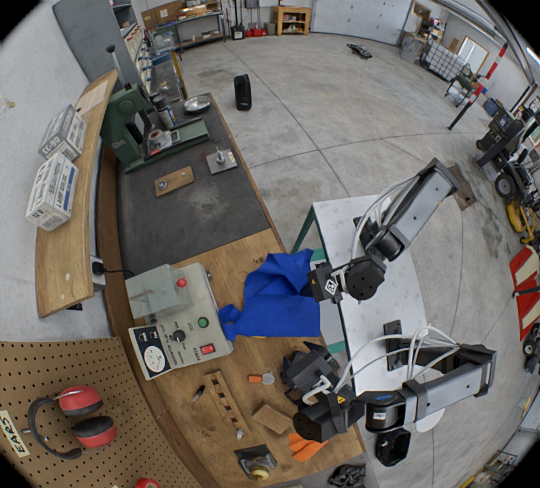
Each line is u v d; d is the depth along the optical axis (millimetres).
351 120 2117
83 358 308
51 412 136
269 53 2757
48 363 200
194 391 566
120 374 405
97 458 150
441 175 335
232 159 807
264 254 703
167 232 729
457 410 1084
